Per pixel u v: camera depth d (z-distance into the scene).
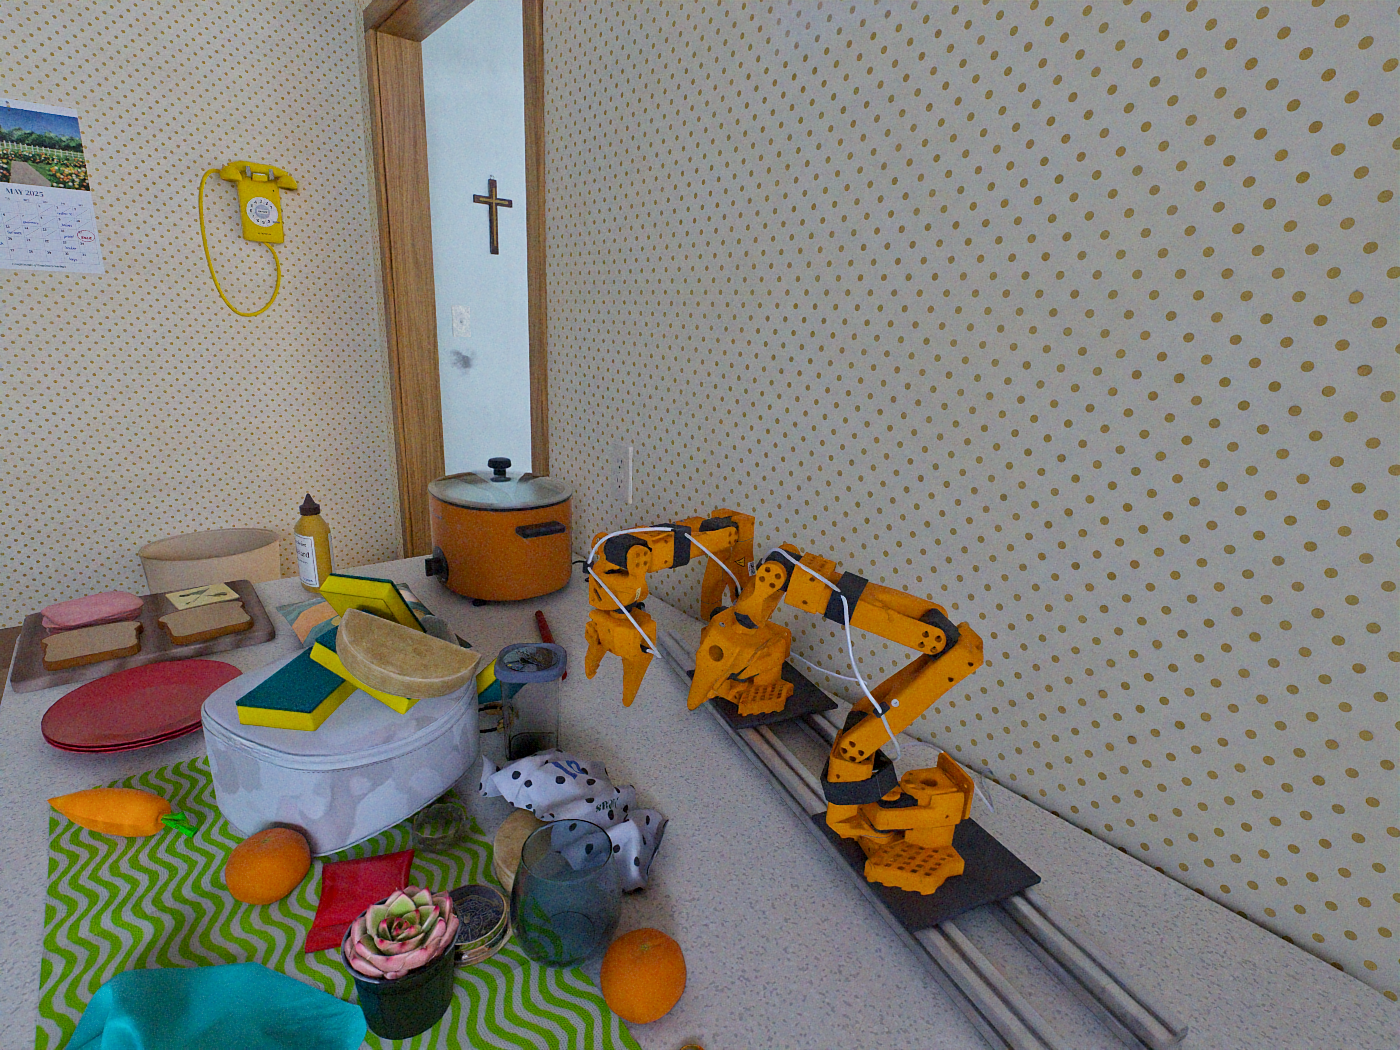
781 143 0.951
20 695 0.881
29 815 0.680
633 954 0.507
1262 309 0.581
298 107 2.169
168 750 0.791
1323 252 0.546
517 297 2.767
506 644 1.087
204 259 2.120
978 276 0.767
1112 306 0.669
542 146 1.421
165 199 2.027
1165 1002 0.545
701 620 1.255
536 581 1.227
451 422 2.729
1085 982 0.537
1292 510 0.586
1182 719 0.675
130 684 0.883
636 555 0.670
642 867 0.648
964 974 0.528
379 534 2.665
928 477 0.853
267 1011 0.500
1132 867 0.686
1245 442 0.604
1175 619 0.667
